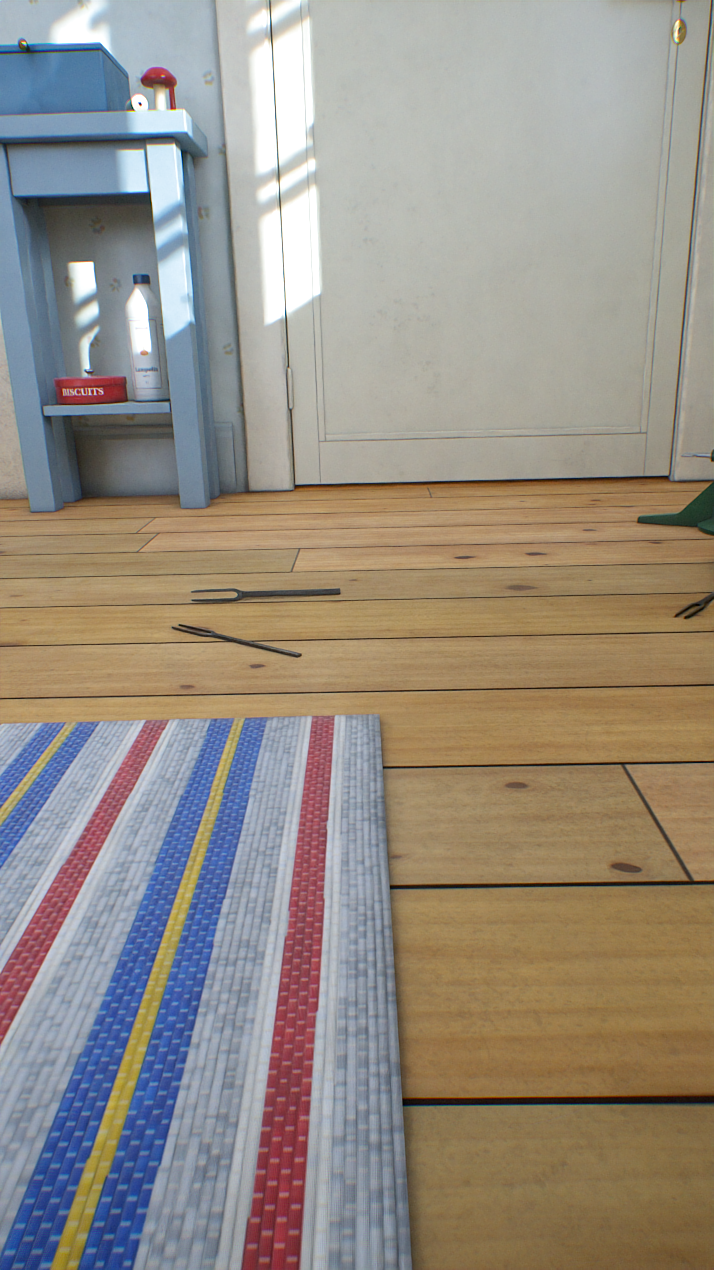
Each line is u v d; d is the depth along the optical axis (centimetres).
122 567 134.8
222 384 196.4
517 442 200.0
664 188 182.4
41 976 45.4
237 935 48.2
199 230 186.1
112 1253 31.3
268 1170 34.3
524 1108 37.5
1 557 143.9
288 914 49.8
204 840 57.6
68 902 51.5
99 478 202.0
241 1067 39.3
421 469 202.3
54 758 70.0
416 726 75.5
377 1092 37.8
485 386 196.4
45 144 162.7
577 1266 31.0
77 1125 36.6
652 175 182.1
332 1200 33.0
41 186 165.0
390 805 62.6
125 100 169.8
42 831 59.3
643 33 173.9
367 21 173.9
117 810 61.7
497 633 99.2
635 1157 35.1
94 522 171.8
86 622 107.5
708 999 43.4
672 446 200.4
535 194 183.6
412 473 202.7
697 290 186.7
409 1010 43.2
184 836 58.2
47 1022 42.3
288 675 88.1
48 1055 40.3
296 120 179.4
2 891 52.7
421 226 185.9
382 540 148.6
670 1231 32.1
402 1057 40.4
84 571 133.0
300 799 62.5
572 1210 33.0
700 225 182.6
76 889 52.7
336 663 91.1
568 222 185.2
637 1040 41.0
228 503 189.1
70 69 156.2
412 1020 42.6
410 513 172.0
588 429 198.7
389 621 104.6
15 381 175.8
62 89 157.3
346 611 109.0
